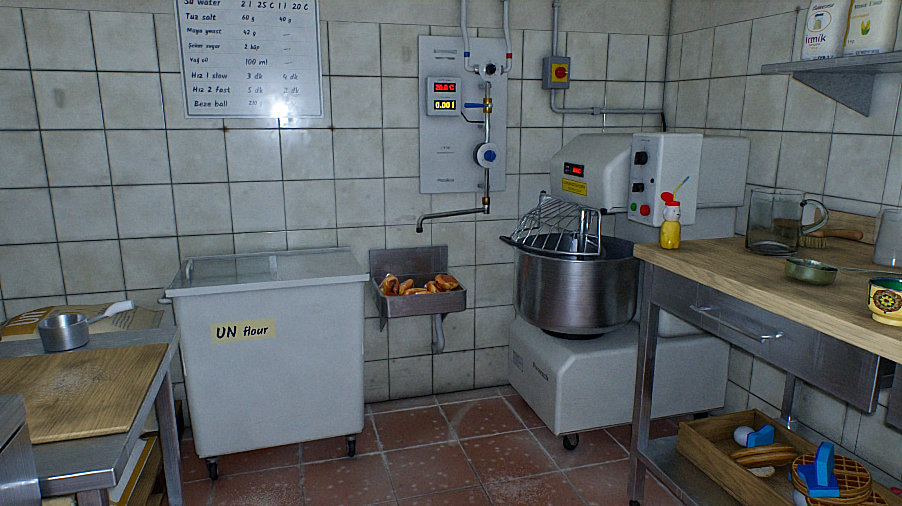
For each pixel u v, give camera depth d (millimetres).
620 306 2127
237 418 2012
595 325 2108
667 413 2275
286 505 1938
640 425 1853
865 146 1780
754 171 2204
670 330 2246
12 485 793
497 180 2546
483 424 2444
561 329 2140
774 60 2084
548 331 2289
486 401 2640
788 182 2059
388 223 2465
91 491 937
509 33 2378
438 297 2267
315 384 2068
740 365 2336
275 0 2158
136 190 2170
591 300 2084
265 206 2311
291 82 2235
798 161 2014
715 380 2306
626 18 2562
